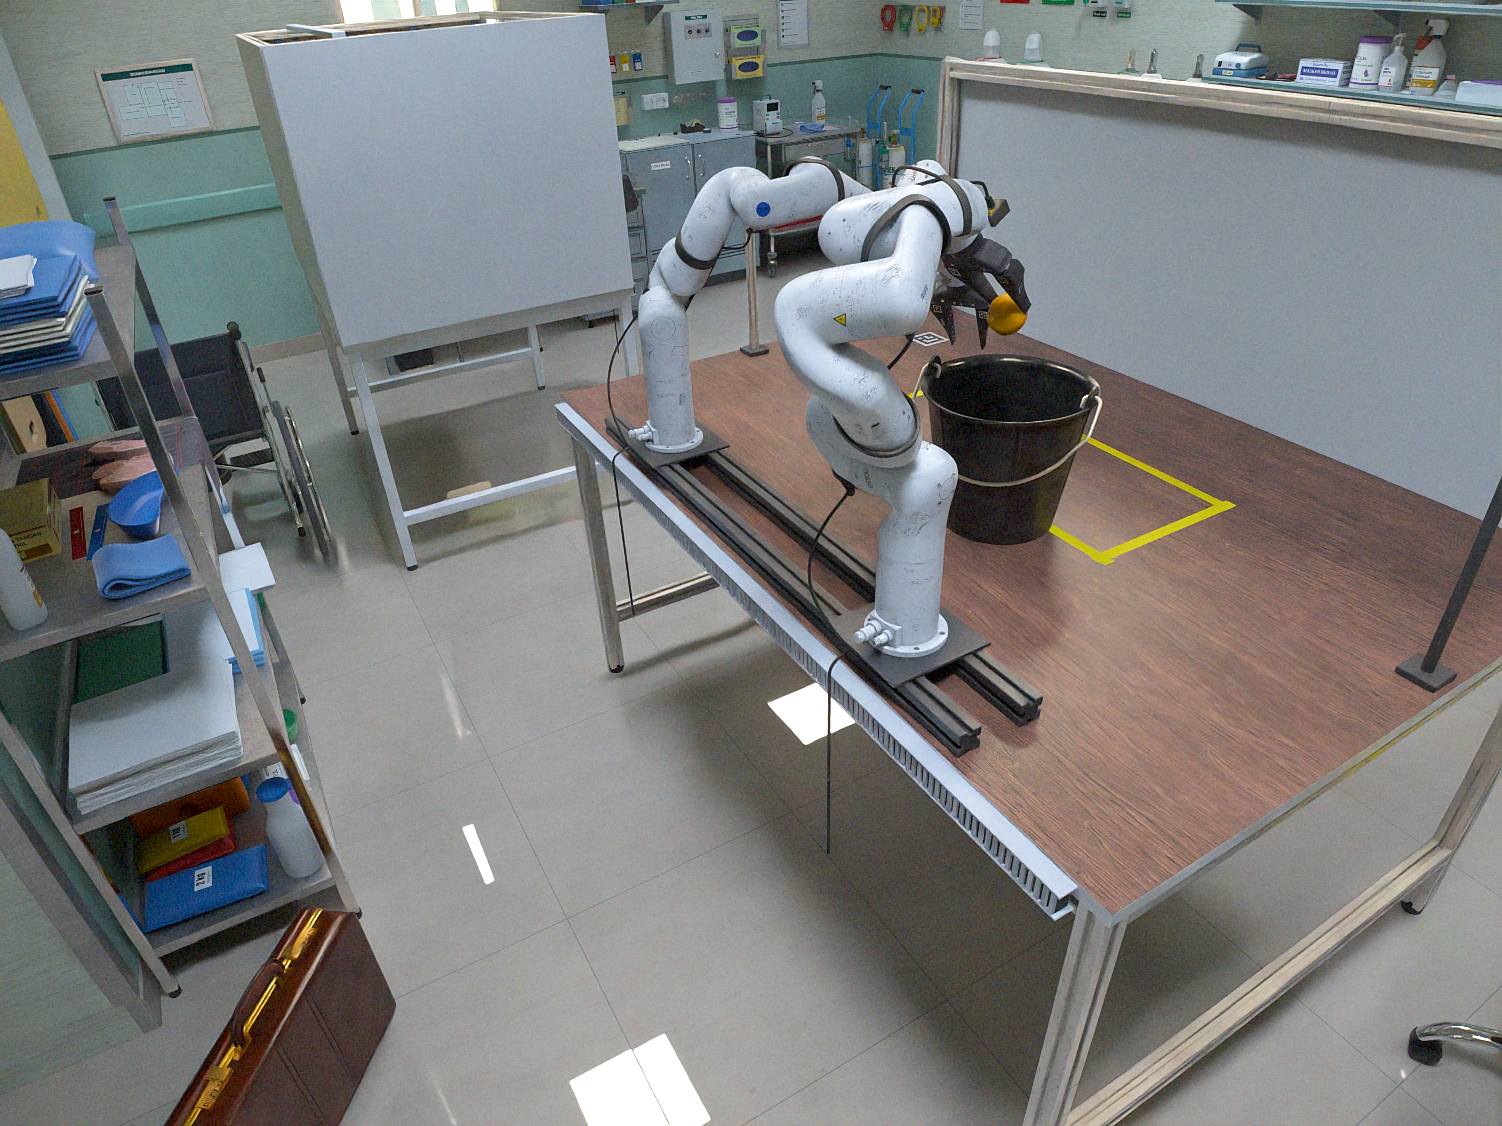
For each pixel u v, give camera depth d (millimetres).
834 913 2090
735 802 2382
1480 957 1895
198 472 2006
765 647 2909
